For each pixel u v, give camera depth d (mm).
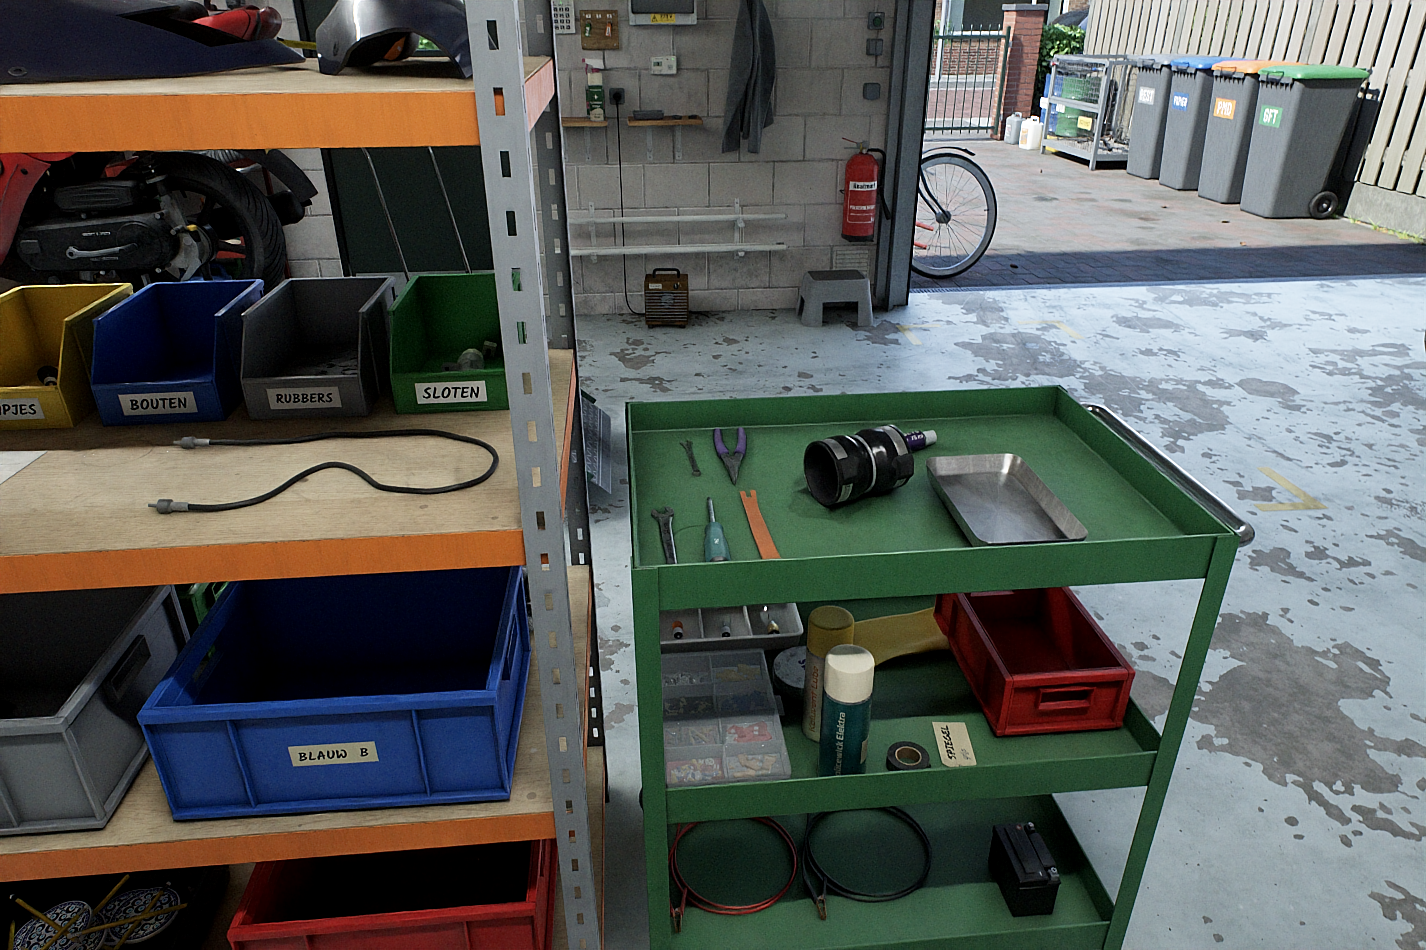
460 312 1416
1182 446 3368
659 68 4313
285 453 1129
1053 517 1212
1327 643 2327
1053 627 1543
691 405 1492
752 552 1170
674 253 4736
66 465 1101
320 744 1104
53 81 869
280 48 990
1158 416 3615
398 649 1382
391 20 857
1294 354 4250
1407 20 6359
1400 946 1578
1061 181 8457
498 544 970
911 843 1609
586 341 4449
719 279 4819
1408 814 1835
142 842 1106
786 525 1230
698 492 1315
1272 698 2143
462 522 976
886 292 4869
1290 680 2200
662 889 1277
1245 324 4652
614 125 4437
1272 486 3086
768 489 1322
